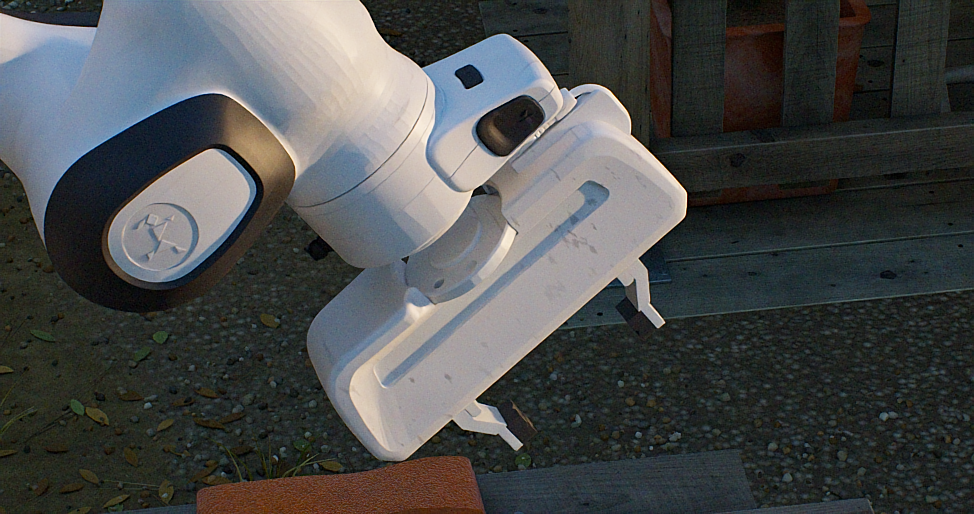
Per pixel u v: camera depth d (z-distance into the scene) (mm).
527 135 1024
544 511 2061
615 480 2094
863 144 3091
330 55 971
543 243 1073
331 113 980
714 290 3098
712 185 3100
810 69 3061
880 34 3683
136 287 973
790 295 3082
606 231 1078
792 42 3033
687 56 3026
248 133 963
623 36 2910
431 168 1009
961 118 3109
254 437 2814
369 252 1026
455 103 1023
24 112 1035
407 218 1012
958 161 3126
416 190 1007
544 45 3689
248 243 990
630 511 2057
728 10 3213
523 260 1074
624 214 1077
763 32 3085
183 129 952
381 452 1092
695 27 3002
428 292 1062
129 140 954
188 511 2077
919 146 3104
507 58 1041
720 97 3069
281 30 957
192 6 942
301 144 984
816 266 3138
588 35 2915
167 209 960
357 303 1079
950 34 3675
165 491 2781
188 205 961
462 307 1075
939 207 3252
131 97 957
